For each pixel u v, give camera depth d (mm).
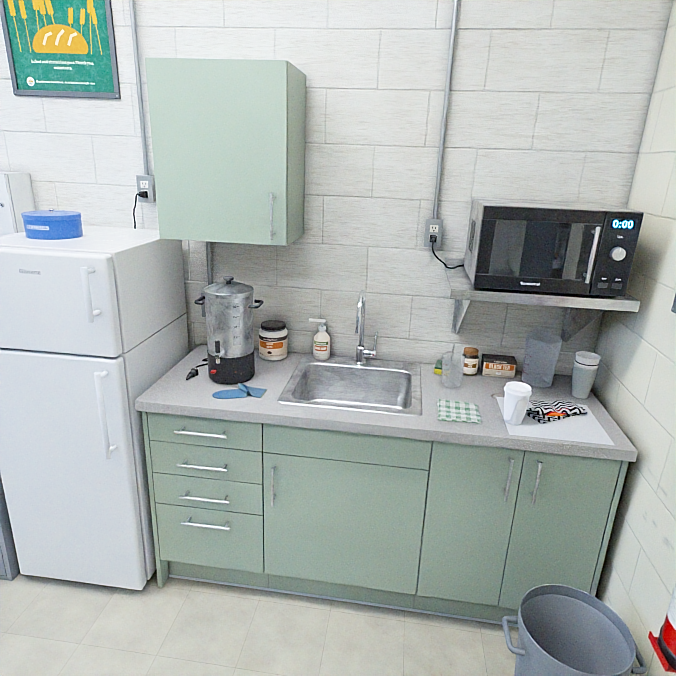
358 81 2009
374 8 1924
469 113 1991
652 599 1608
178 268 2252
